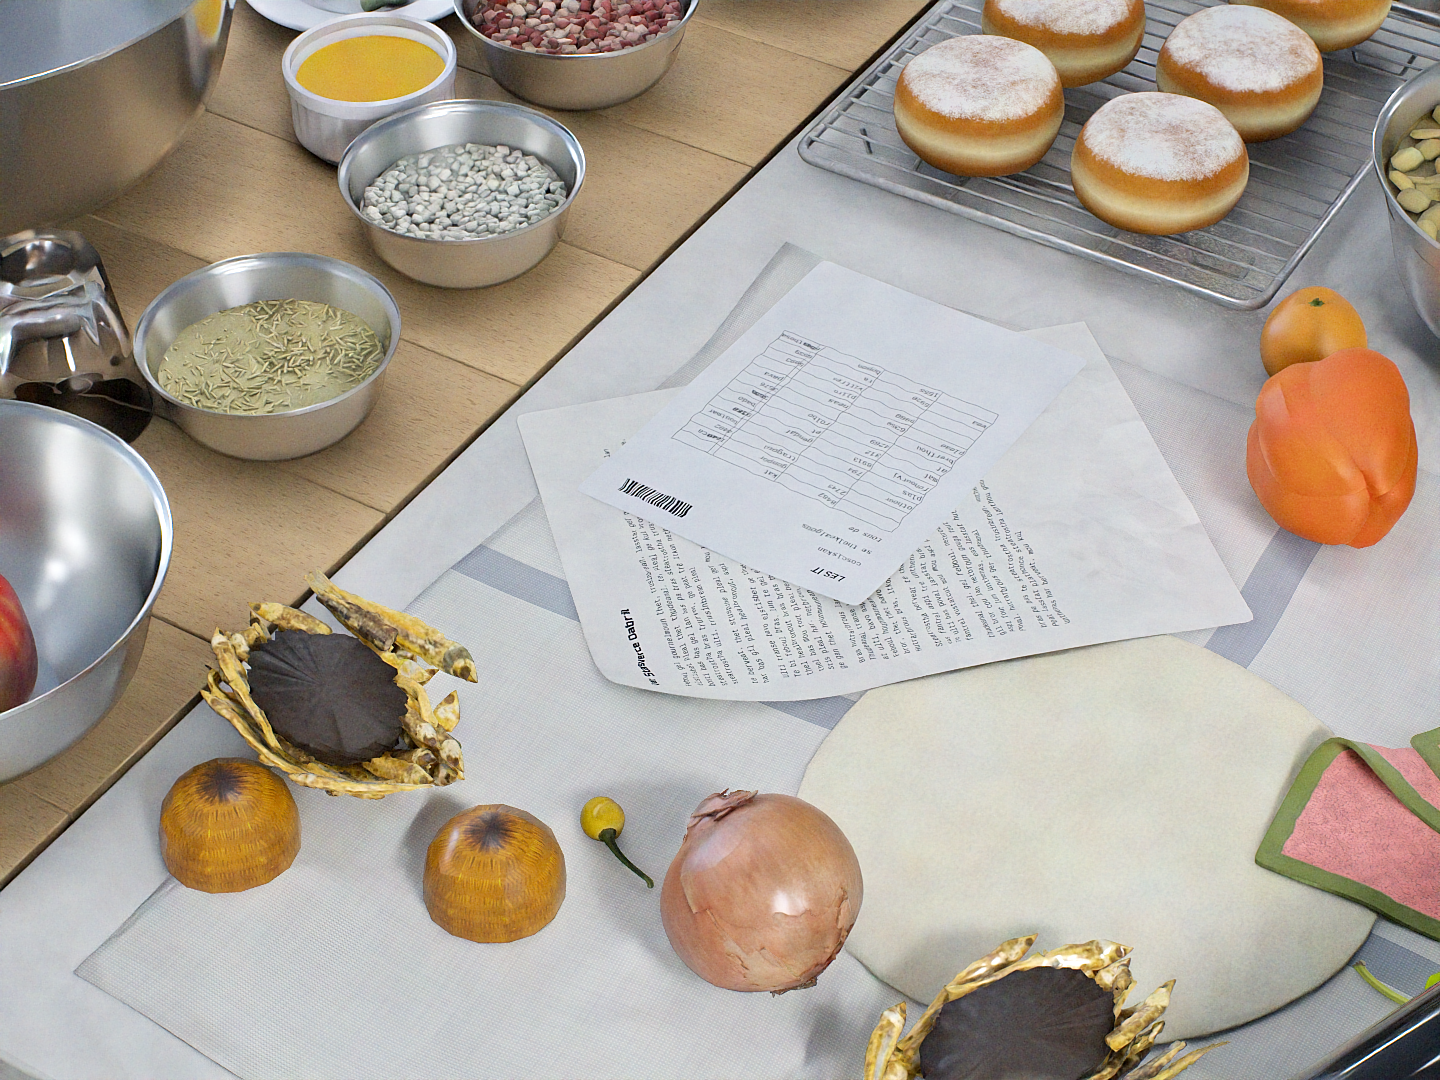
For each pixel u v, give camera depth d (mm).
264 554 1215
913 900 1061
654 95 1485
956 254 1377
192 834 1058
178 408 1221
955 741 1123
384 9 1539
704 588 1192
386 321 1262
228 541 1222
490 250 1308
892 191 1389
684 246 1383
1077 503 1235
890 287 1354
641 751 1125
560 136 1364
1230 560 1208
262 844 1062
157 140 1330
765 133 1457
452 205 1347
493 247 1306
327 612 1188
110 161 1310
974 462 1255
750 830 995
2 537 1184
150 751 1127
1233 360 1313
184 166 1438
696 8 1441
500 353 1320
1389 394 1176
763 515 1229
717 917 987
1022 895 1062
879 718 1133
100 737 1133
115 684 1084
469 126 1386
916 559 1207
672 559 1208
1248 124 1390
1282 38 1402
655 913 1062
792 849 990
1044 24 1423
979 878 1069
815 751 1124
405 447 1269
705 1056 1011
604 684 1154
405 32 1462
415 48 1458
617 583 1197
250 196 1417
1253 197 1379
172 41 1286
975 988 987
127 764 1125
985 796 1101
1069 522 1224
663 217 1401
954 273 1365
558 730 1134
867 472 1251
